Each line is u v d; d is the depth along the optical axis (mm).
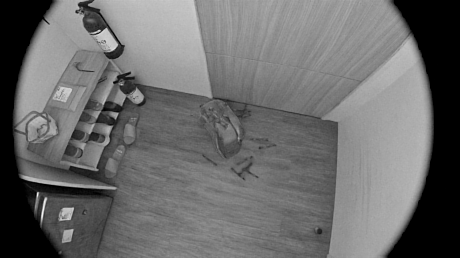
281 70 1048
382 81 901
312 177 1309
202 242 1184
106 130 1431
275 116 1488
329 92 1125
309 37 790
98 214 1113
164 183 1330
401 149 751
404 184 683
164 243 1185
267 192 1285
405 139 736
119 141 1455
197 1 749
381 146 900
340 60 862
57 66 1121
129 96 1387
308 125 1451
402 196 675
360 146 1091
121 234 1208
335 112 1327
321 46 818
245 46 940
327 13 659
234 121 1033
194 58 1127
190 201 1281
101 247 1173
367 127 1056
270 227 1203
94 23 859
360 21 643
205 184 1319
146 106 1559
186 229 1216
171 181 1333
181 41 1009
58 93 1080
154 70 1364
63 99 1062
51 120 969
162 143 1438
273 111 1504
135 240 1193
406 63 735
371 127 1017
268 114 1496
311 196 1263
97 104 1233
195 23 853
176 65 1241
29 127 928
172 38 1000
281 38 837
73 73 1169
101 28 905
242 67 1105
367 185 943
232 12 767
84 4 760
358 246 864
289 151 1383
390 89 895
